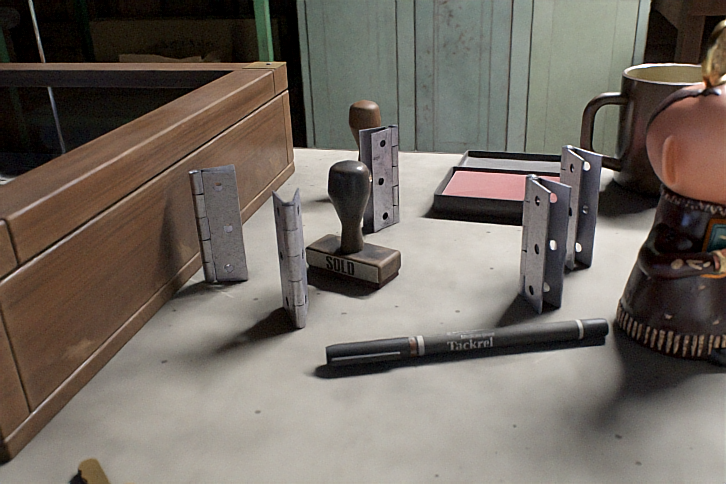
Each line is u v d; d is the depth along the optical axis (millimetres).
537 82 1843
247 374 360
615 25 1740
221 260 451
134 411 336
